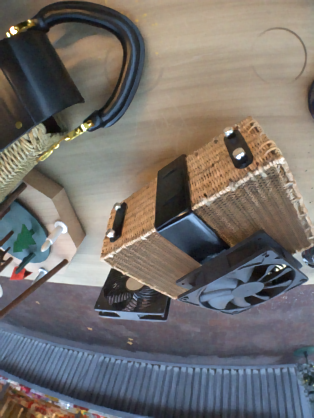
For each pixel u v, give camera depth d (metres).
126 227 0.252
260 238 0.204
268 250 0.181
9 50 0.146
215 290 0.244
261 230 0.197
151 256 0.244
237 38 0.195
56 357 3.286
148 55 0.222
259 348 2.319
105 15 0.181
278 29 0.180
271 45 0.191
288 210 0.195
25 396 3.247
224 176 0.184
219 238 0.210
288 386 2.288
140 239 0.222
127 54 0.207
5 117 0.169
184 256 0.243
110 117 0.238
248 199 0.182
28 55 0.156
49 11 0.171
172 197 0.209
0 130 0.172
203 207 0.190
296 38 0.180
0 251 0.381
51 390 2.794
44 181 0.333
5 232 0.376
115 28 0.191
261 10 0.172
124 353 3.075
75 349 3.391
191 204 0.193
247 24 0.184
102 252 0.259
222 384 2.568
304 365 2.034
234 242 0.223
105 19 0.183
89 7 0.175
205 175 0.205
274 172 0.162
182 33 0.202
